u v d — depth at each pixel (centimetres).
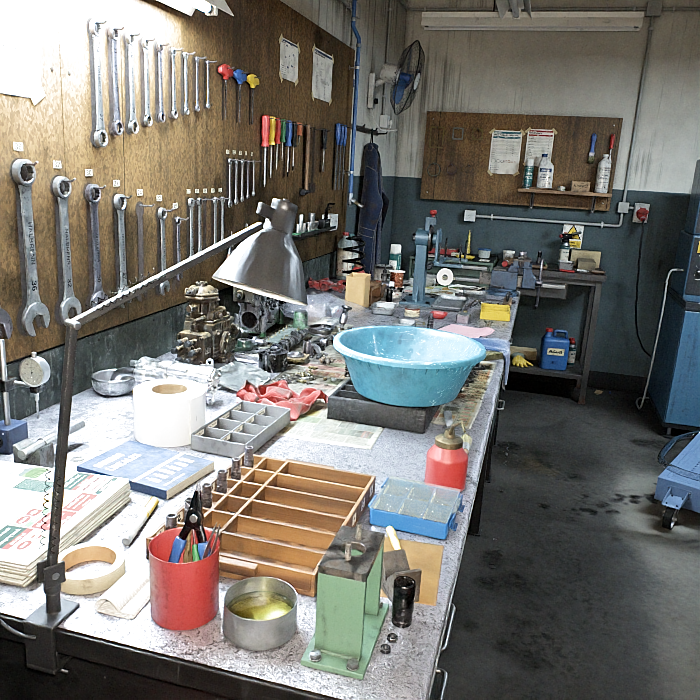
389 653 88.3
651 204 480.7
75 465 136.3
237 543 107.5
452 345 182.4
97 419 160.5
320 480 127.7
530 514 319.1
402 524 118.0
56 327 163.0
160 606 90.0
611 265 497.1
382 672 84.9
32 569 98.4
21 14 140.6
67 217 159.7
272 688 82.2
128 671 93.1
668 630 241.5
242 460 136.4
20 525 106.5
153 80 189.6
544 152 487.6
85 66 161.8
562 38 471.4
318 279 362.9
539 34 474.6
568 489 347.1
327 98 335.0
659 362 457.9
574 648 229.5
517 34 478.2
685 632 240.9
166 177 202.2
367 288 299.6
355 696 80.8
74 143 161.3
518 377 534.3
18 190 145.8
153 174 195.3
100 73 164.9
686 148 466.9
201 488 129.7
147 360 175.9
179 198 210.9
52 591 90.3
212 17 217.0
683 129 464.7
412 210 526.0
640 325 501.4
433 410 172.7
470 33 486.1
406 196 524.8
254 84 248.7
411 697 81.2
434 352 185.3
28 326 150.7
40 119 149.6
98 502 114.9
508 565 276.3
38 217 152.7
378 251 439.3
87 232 169.8
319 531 109.9
